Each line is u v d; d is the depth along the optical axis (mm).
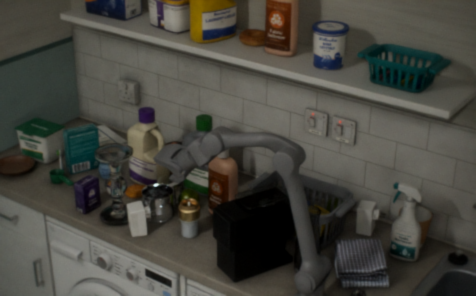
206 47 2584
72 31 3251
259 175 2940
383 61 2242
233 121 2916
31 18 3064
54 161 3050
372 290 2334
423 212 2546
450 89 2277
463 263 2447
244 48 2578
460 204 2487
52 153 3029
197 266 2436
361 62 2470
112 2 2824
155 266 2541
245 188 2873
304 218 2154
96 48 3204
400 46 2351
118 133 3277
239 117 2892
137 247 2533
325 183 2626
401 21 2383
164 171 2833
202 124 2714
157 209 2636
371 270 2320
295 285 2353
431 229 2585
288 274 2402
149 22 2817
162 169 2822
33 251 2942
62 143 3062
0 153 3107
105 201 2783
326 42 2355
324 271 2218
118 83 3154
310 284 2179
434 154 2475
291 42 2479
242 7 2711
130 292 2680
